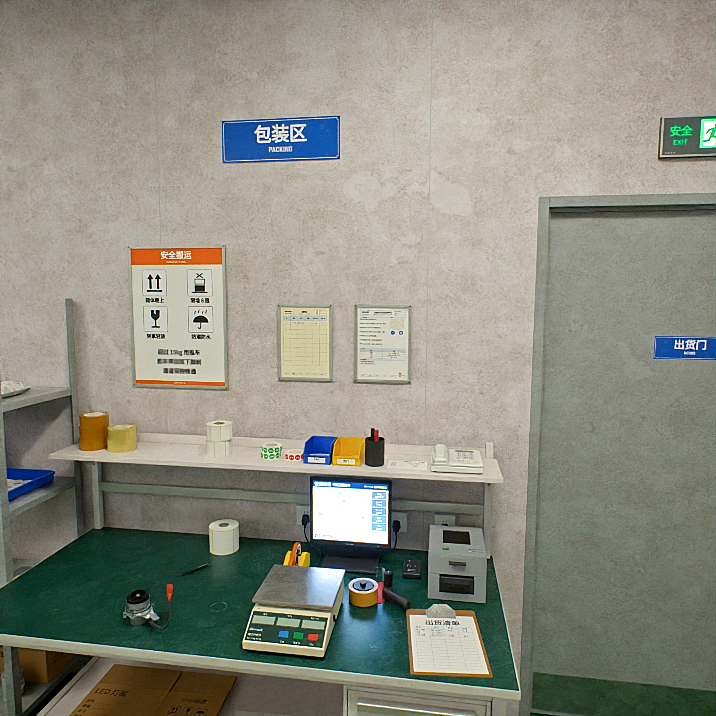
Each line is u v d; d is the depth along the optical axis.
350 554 2.140
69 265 2.365
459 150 2.069
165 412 2.368
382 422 2.225
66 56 2.268
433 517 2.234
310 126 2.140
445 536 2.068
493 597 1.880
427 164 2.092
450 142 2.071
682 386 2.085
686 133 1.924
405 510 2.231
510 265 2.084
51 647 1.676
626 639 2.218
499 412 2.148
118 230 2.314
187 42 2.185
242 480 2.346
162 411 2.370
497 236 2.080
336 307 2.204
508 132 2.035
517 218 2.062
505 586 2.218
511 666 1.524
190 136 2.223
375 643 1.623
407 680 1.470
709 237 2.016
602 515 2.181
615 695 2.248
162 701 2.097
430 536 1.980
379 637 1.653
